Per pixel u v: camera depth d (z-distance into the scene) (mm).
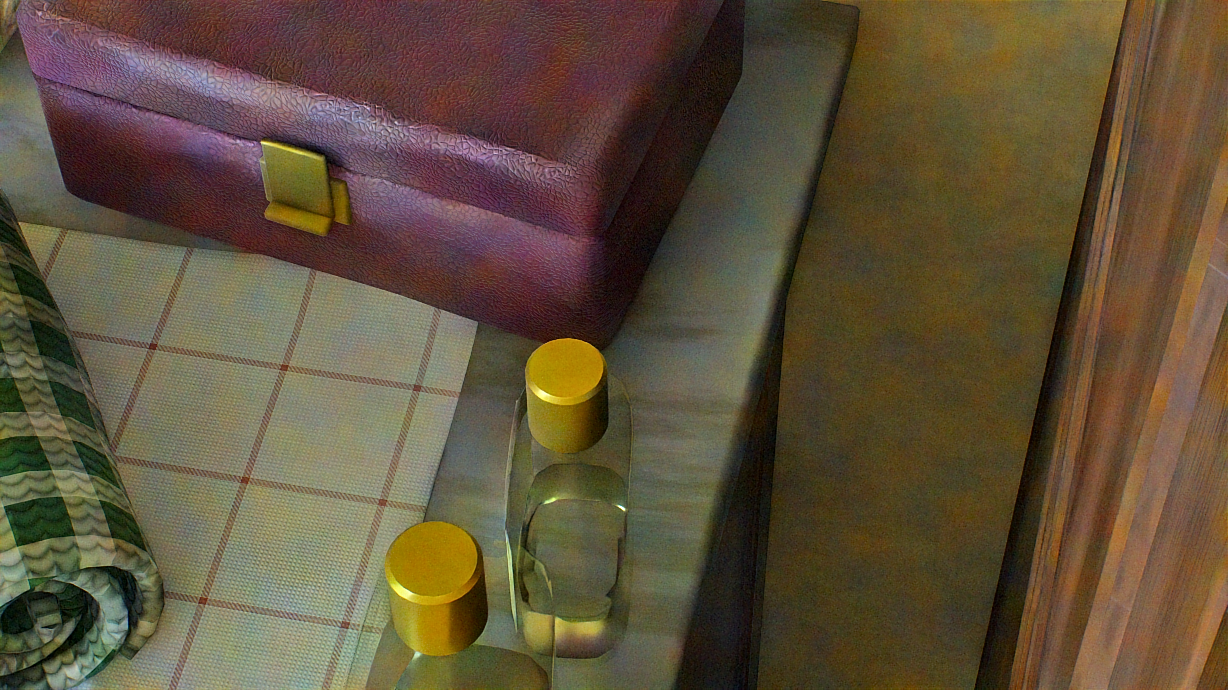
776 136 853
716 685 1064
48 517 686
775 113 859
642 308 808
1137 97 571
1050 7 897
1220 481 192
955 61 931
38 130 858
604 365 653
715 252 822
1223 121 271
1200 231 218
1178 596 209
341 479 768
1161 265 339
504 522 759
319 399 787
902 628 1263
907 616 1253
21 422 709
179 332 804
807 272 1054
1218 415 205
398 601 546
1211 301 221
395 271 796
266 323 805
